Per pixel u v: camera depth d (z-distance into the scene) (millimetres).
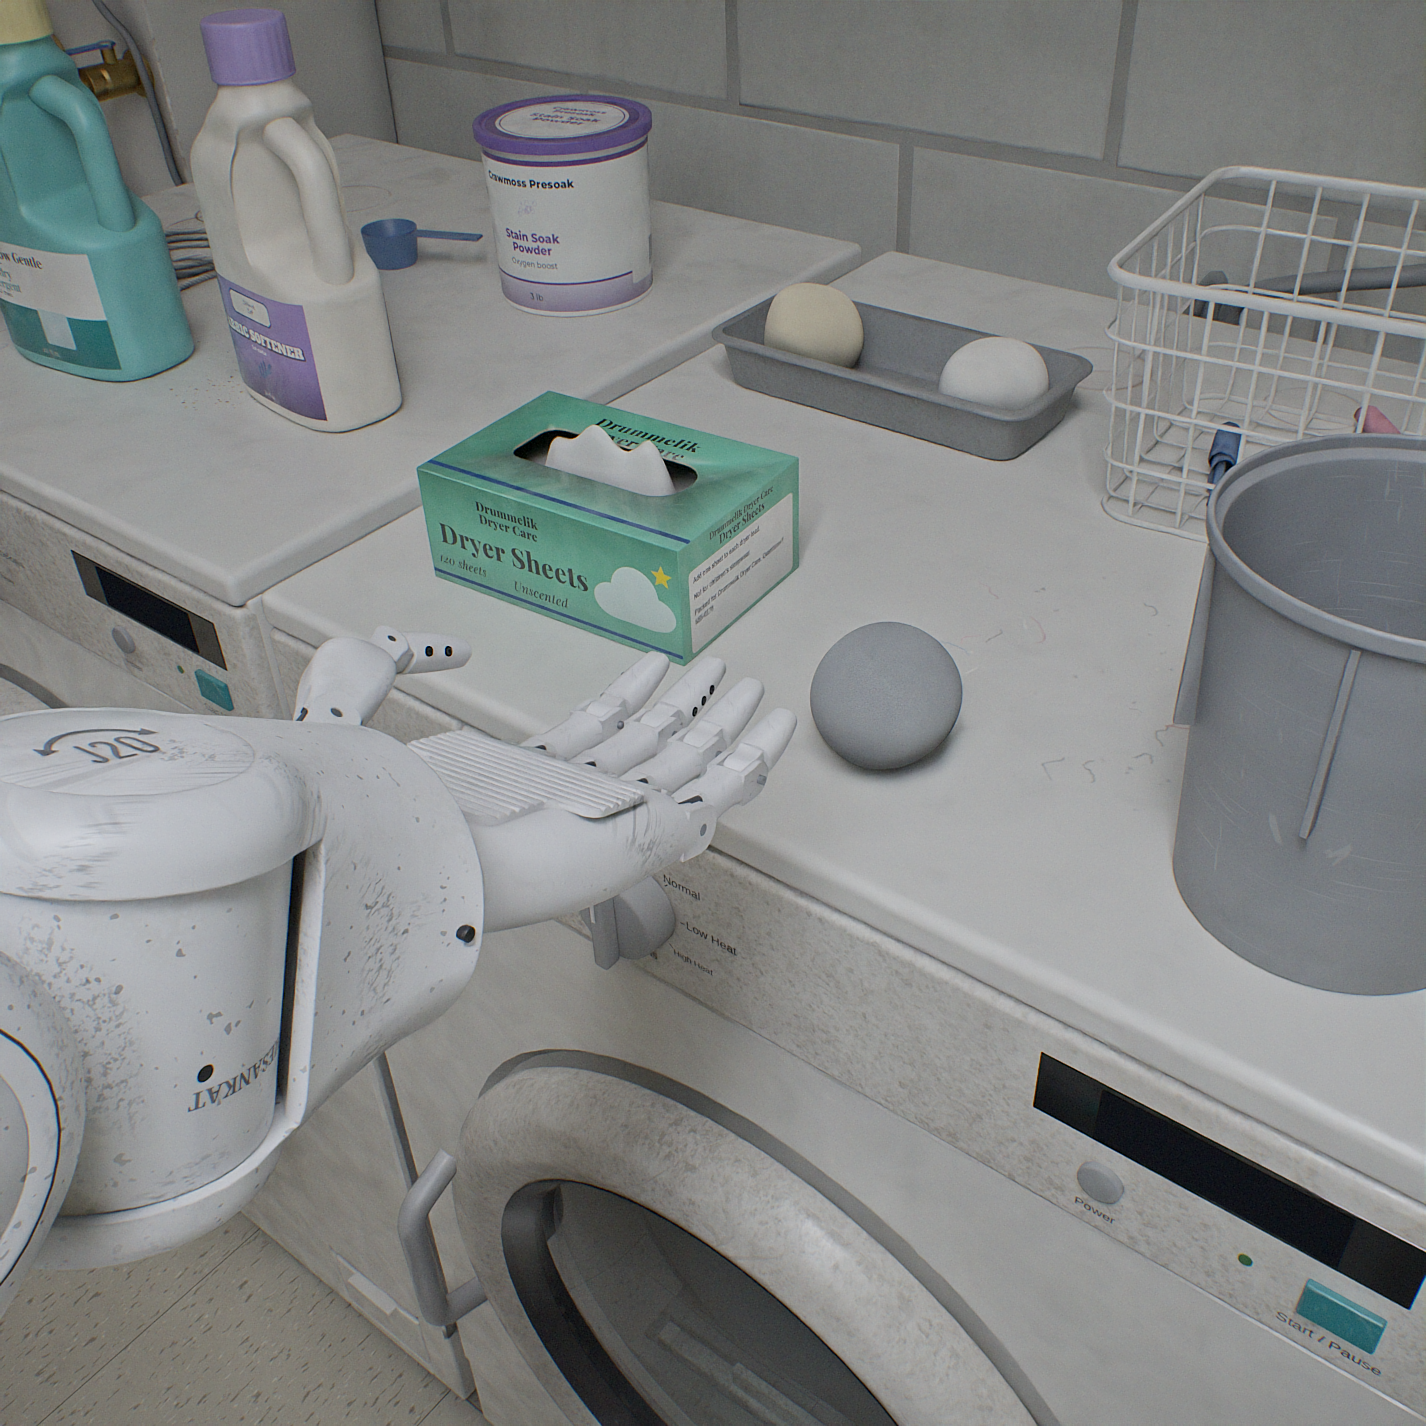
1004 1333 717
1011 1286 692
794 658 741
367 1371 1448
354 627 779
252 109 876
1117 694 707
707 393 1005
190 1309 1509
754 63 1387
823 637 756
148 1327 1494
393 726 790
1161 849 617
